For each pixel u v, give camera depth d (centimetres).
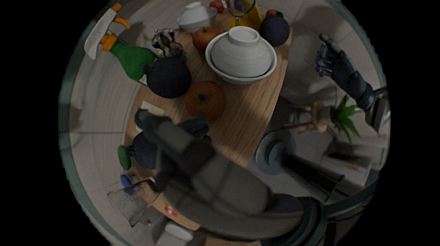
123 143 20.4
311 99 64.9
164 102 19.7
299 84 60.5
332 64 8.8
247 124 18.2
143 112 5.2
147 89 20.4
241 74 11.9
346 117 26.2
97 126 9.1
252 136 18.1
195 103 12.6
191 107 12.6
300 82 57.6
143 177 19.2
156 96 20.0
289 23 21.4
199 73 19.5
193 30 16.7
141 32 10.4
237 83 13.7
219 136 18.5
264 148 90.0
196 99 12.8
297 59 40.6
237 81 12.4
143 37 12.1
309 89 56.5
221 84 19.0
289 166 66.2
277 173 87.1
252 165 94.3
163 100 19.8
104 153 11.8
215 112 13.3
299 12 12.0
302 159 58.0
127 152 8.7
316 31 14.9
